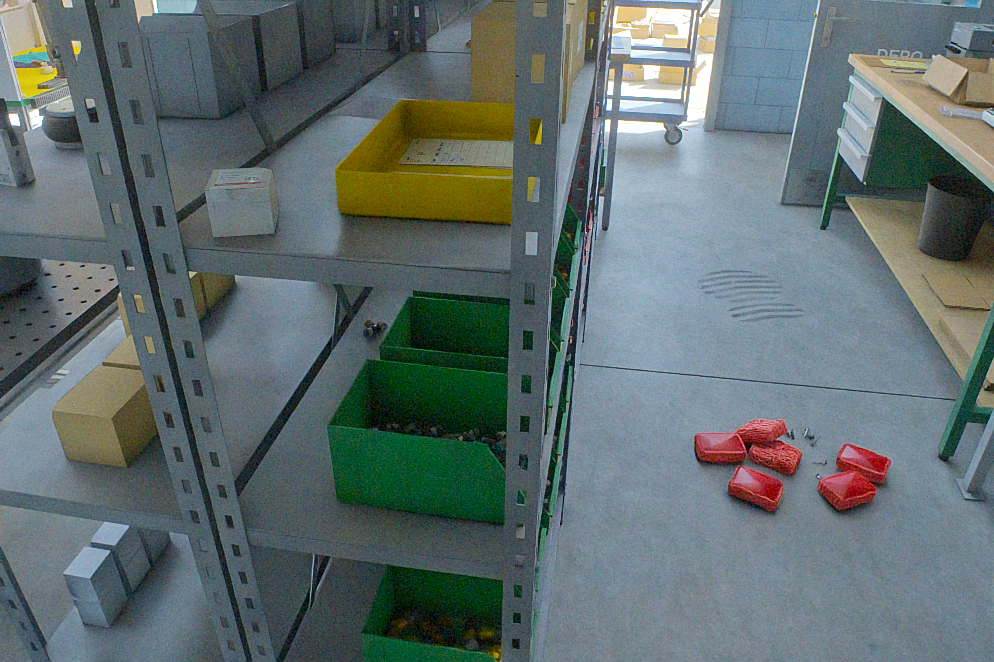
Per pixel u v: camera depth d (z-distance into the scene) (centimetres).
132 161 69.0
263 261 72.5
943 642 179.3
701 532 211.4
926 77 297.1
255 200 73.2
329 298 143.4
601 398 266.4
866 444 245.2
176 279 74.8
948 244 318.3
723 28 521.6
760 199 437.4
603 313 318.9
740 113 554.9
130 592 129.5
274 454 104.3
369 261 70.7
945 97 286.1
